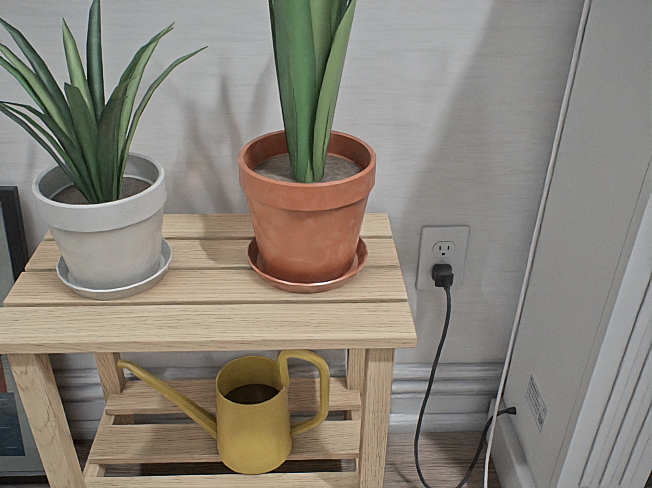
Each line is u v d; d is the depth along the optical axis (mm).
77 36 799
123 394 1025
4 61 650
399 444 1142
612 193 719
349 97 854
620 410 808
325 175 741
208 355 1086
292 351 839
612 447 845
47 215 675
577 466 863
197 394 1028
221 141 880
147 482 887
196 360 1091
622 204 697
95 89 710
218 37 806
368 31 809
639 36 659
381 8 794
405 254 991
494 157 909
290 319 707
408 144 893
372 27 806
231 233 858
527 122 882
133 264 723
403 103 861
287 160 776
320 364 847
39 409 735
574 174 818
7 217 903
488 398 1144
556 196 876
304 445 944
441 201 944
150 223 712
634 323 732
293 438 955
